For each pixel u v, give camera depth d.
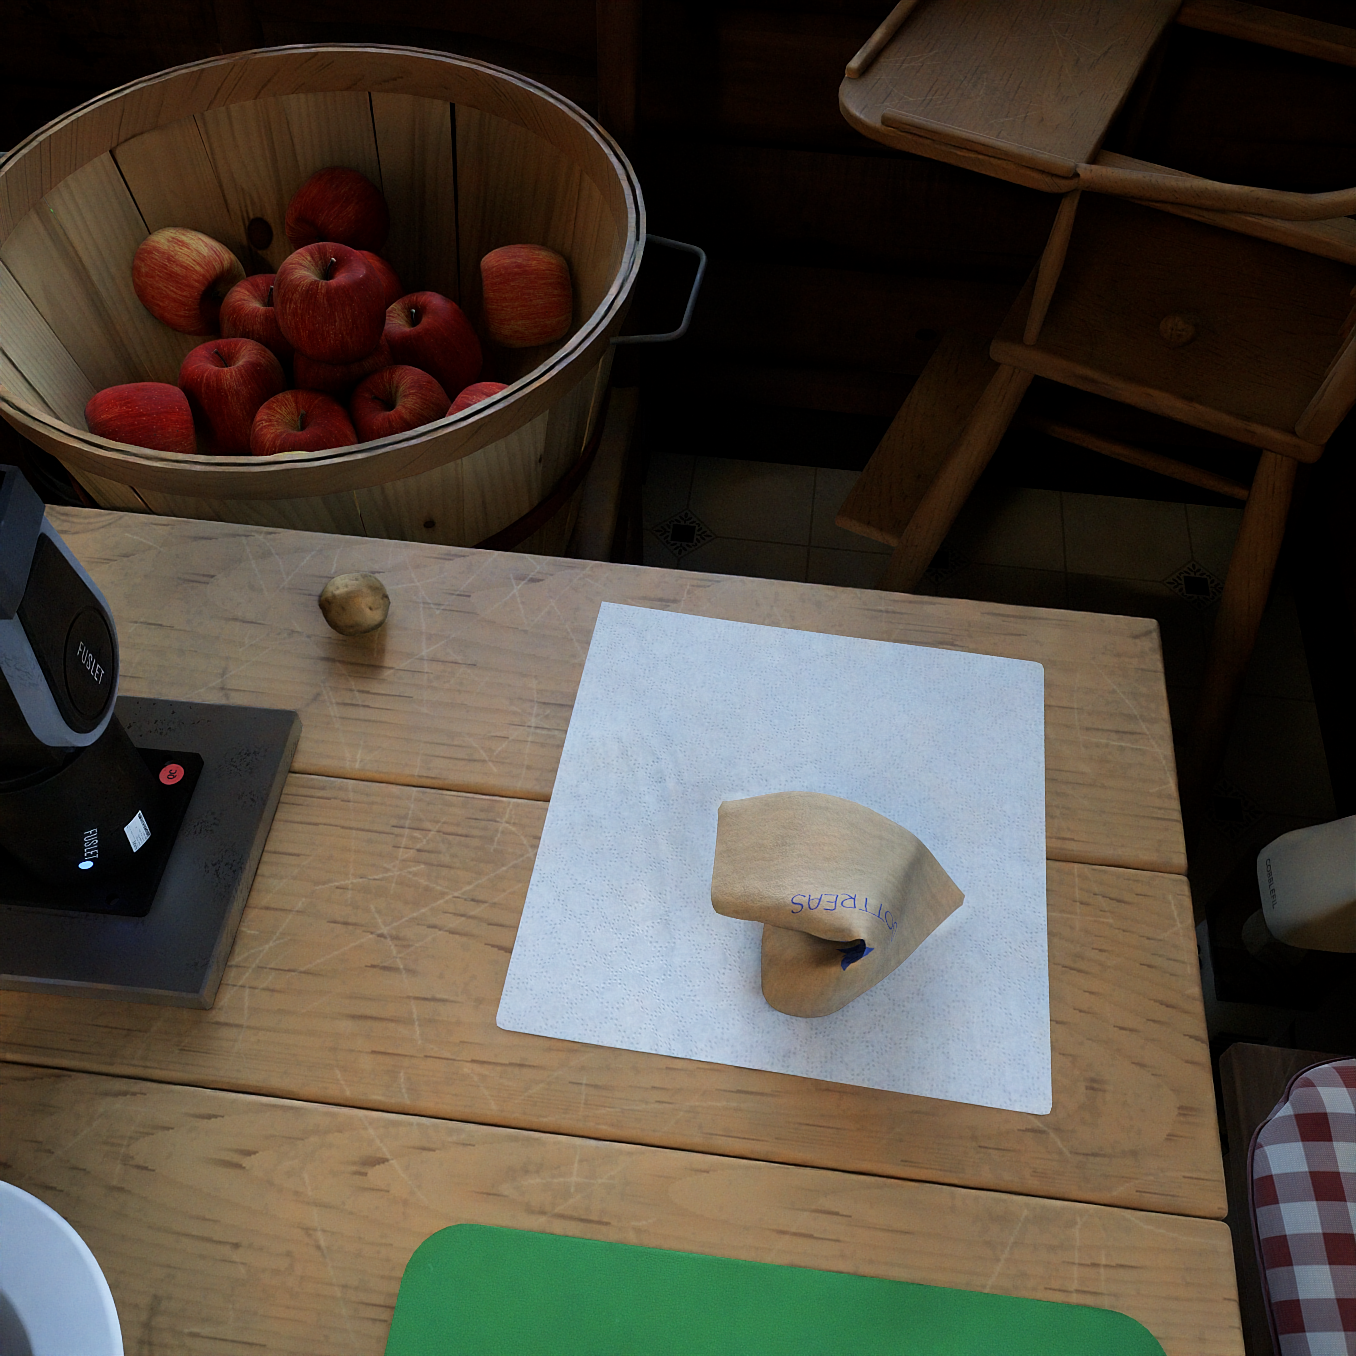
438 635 0.656
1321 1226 0.737
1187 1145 0.513
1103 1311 0.475
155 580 0.675
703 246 1.527
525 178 1.006
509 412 0.763
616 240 0.920
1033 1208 0.498
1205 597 1.656
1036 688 0.642
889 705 0.634
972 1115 0.518
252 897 0.570
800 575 1.667
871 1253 0.487
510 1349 0.464
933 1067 0.529
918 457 1.356
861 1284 0.479
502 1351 0.464
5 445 1.587
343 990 0.545
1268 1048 0.846
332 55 0.984
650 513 1.726
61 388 0.930
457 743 0.618
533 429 0.810
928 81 0.974
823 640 0.657
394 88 0.999
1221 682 1.204
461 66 0.973
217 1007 0.540
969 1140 0.513
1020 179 0.915
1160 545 1.707
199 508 0.776
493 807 0.598
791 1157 0.509
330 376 0.919
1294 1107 0.779
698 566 1.673
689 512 1.728
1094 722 0.631
